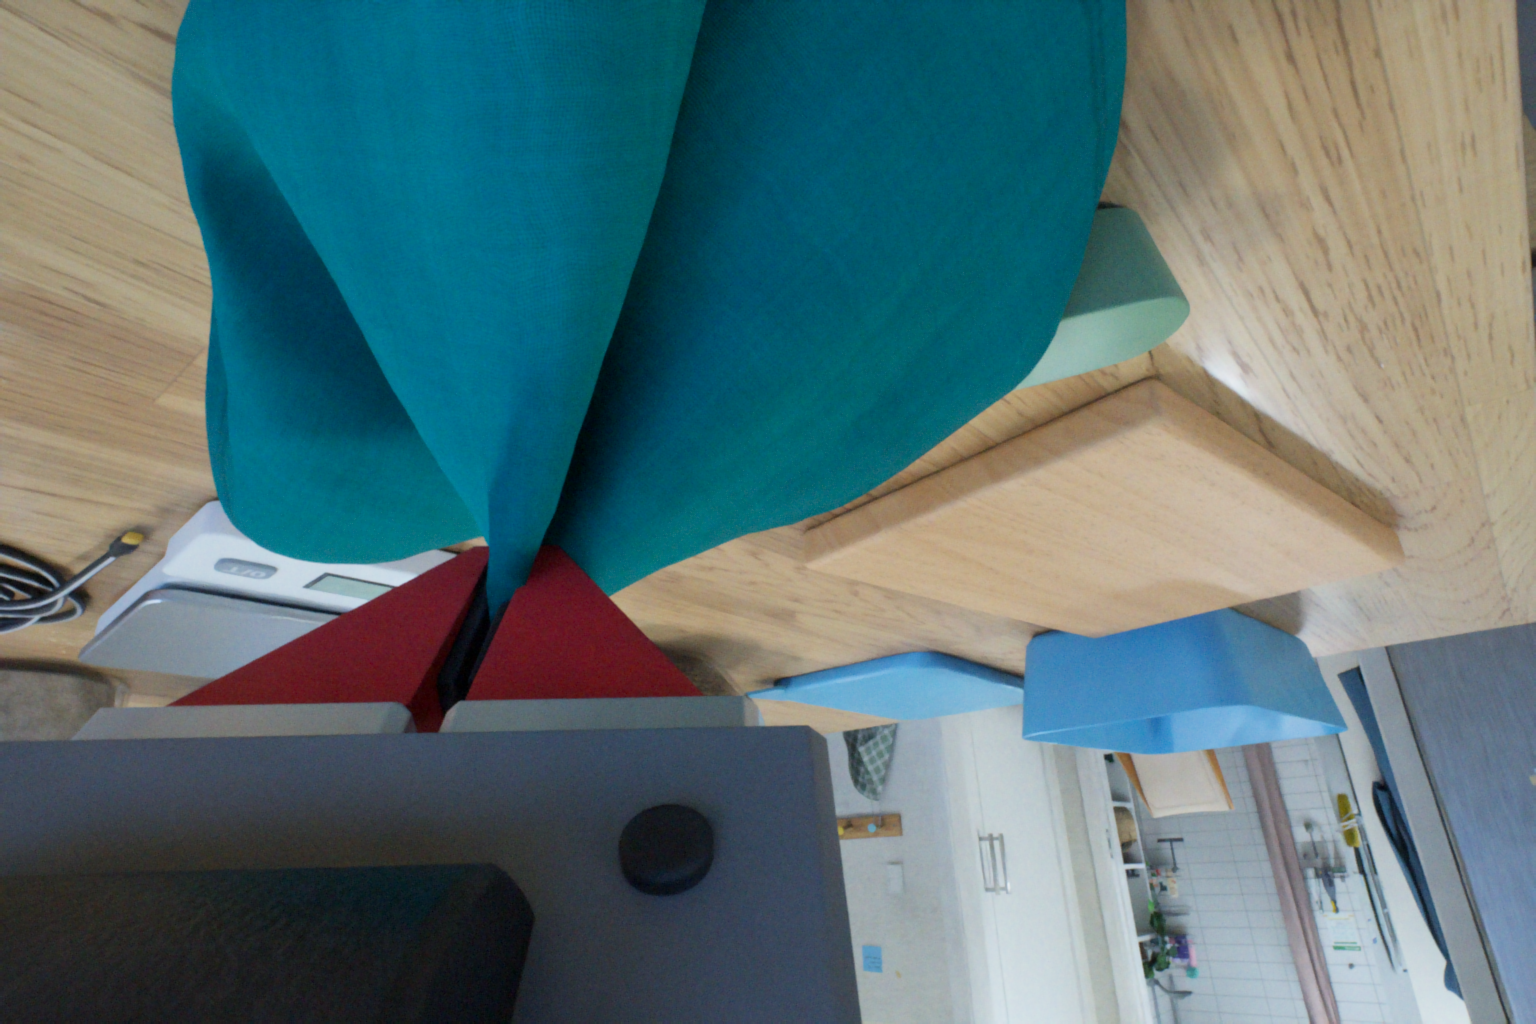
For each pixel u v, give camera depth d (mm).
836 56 113
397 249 107
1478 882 1415
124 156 168
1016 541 340
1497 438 311
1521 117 173
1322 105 168
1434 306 232
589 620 102
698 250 115
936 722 2859
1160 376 261
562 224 91
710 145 113
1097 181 157
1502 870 1401
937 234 130
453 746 64
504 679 92
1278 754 5745
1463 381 271
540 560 116
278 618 373
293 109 107
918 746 2892
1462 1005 3109
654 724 83
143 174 172
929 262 131
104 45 146
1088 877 4137
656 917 52
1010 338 160
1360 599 507
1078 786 4286
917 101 120
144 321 217
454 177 95
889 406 147
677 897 53
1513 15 152
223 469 180
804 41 111
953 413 166
